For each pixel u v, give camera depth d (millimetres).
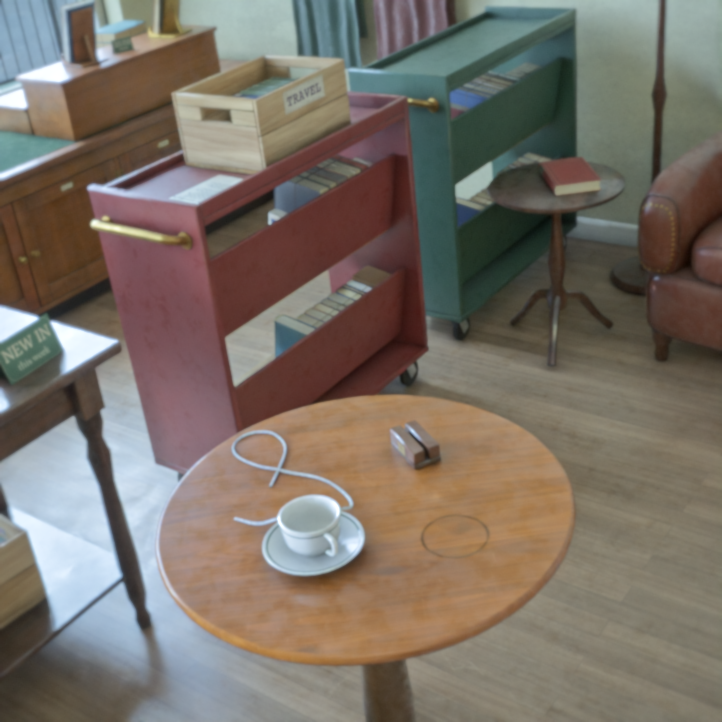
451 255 3405
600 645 2354
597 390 3268
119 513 2388
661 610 2428
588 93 3984
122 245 2597
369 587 1501
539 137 4005
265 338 3804
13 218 3834
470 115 3369
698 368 3318
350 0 4298
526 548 1538
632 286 3799
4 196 3784
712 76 3686
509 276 3737
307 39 4500
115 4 4876
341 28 4391
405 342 3396
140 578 2486
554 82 3822
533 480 1678
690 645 2327
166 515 1700
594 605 2463
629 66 3843
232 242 4626
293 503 1582
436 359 3541
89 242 4152
